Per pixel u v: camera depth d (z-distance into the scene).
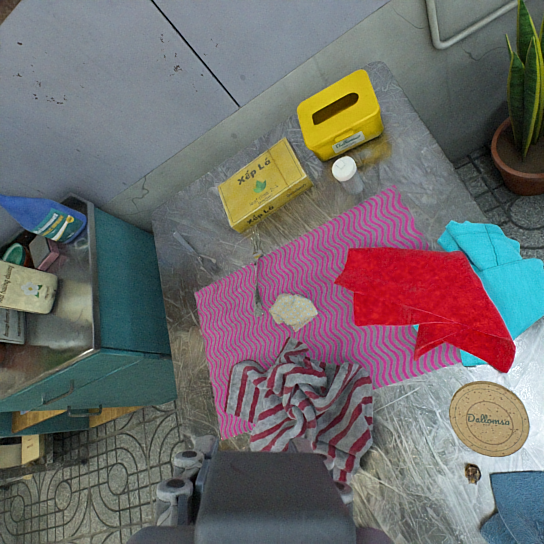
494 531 0.435
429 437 0.514
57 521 1.815
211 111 0.893
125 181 1.023
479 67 0.987
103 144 0.899
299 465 0.094
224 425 0.677
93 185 1.007
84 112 0.814
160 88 0.809
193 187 0.909
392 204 0.637
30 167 0.906
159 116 0.869
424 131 0.648
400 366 0.557
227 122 0.933
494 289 0.503
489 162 1.288
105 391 1.163
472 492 0.474
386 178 0.658
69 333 0.889
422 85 0.992
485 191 1.267
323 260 0.672
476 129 1.217
